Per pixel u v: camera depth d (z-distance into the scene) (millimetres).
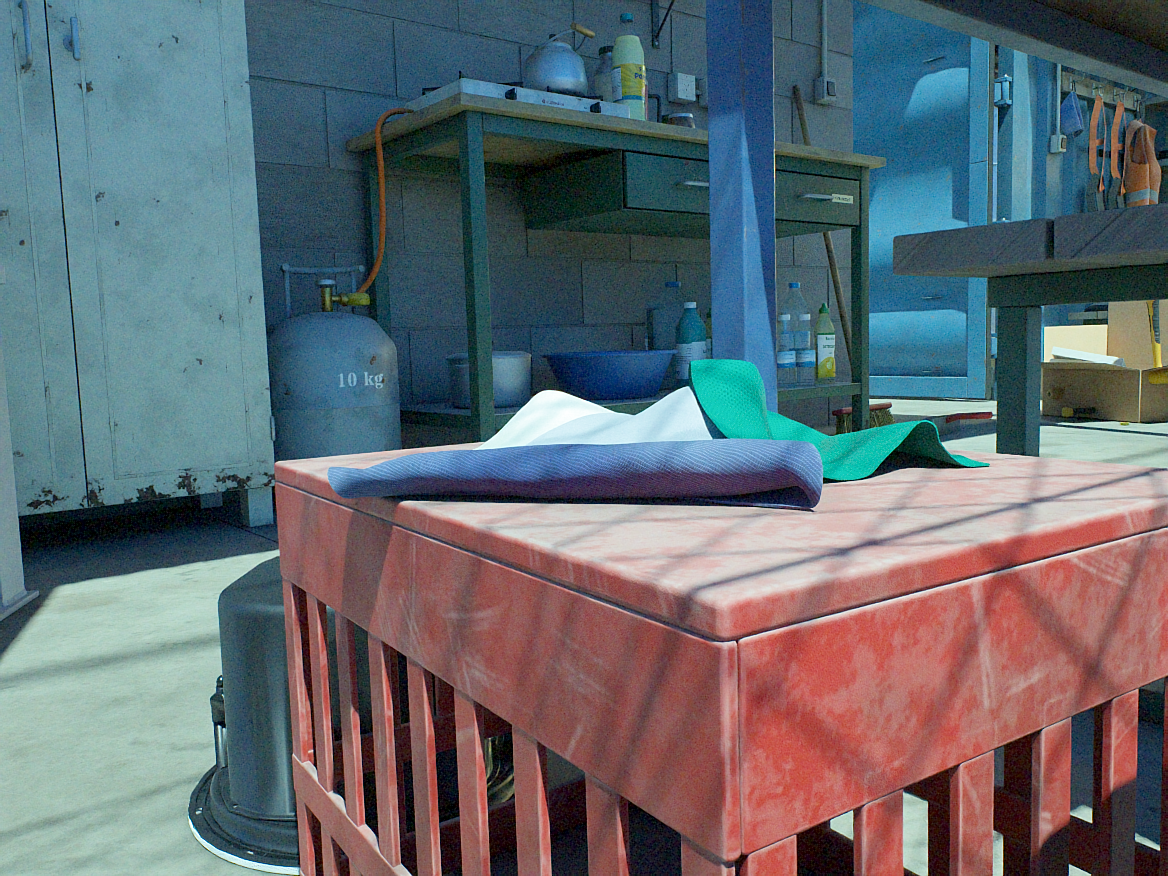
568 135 2214
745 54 761
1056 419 3667
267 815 688
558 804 694
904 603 277
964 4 952
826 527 323
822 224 2816
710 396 482
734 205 778
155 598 1409
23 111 1648
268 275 2331
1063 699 327
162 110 1785
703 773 250
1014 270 845
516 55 2733
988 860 310
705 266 3251
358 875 500
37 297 1677
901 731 280
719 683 242
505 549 332
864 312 2946
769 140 785
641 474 372
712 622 242
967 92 4576
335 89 2412
